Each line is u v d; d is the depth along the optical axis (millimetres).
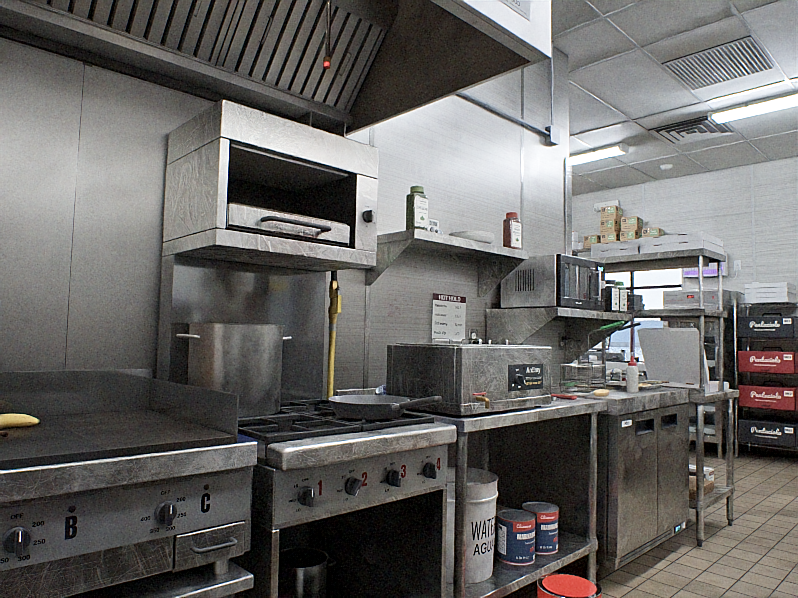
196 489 1234
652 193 6996
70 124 1779
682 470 3122
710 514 3812
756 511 3884
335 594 2096
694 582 2717
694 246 3312
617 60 3993
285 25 2059
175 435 1371
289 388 2154
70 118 1780
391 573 1889
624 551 2614
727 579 2752
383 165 2707
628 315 3426
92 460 1081
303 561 2117
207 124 1737
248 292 2049
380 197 2688
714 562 2969
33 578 1015
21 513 1007
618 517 2581
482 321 3186
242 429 1488
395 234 2472
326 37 1841
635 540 2696
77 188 1789
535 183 3603
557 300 2975
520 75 3531
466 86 1956
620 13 3395
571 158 6037
